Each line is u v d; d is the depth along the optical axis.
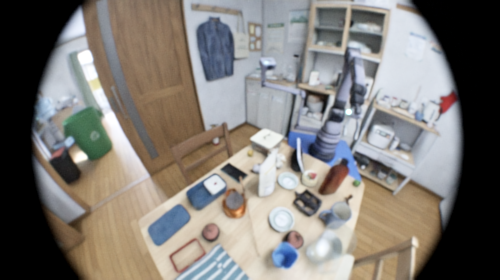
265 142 0.788
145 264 0.789
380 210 1.089
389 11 0.657
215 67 1.563
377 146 1.203
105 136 1.868
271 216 0.500
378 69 0.973
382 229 0.933
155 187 1.409
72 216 0.857
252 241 0.442
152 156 1.488
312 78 1.473
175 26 1.085
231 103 2.073
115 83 0.937
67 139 1.900
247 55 1.808
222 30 1.382
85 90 2.390
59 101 1.886
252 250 0.417
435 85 0.747
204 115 1.797
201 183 0.611
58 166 1.103
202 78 1.551
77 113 1.587
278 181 0.657
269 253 0.407
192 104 1.615
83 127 1.449
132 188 1.374
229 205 0.502
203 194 0.598
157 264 0.357
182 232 0.460
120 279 0.642
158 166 1.583
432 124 0.733
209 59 1.433
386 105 1.036
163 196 1.322
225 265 0.367
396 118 1.209
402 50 0.876
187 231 0.465
